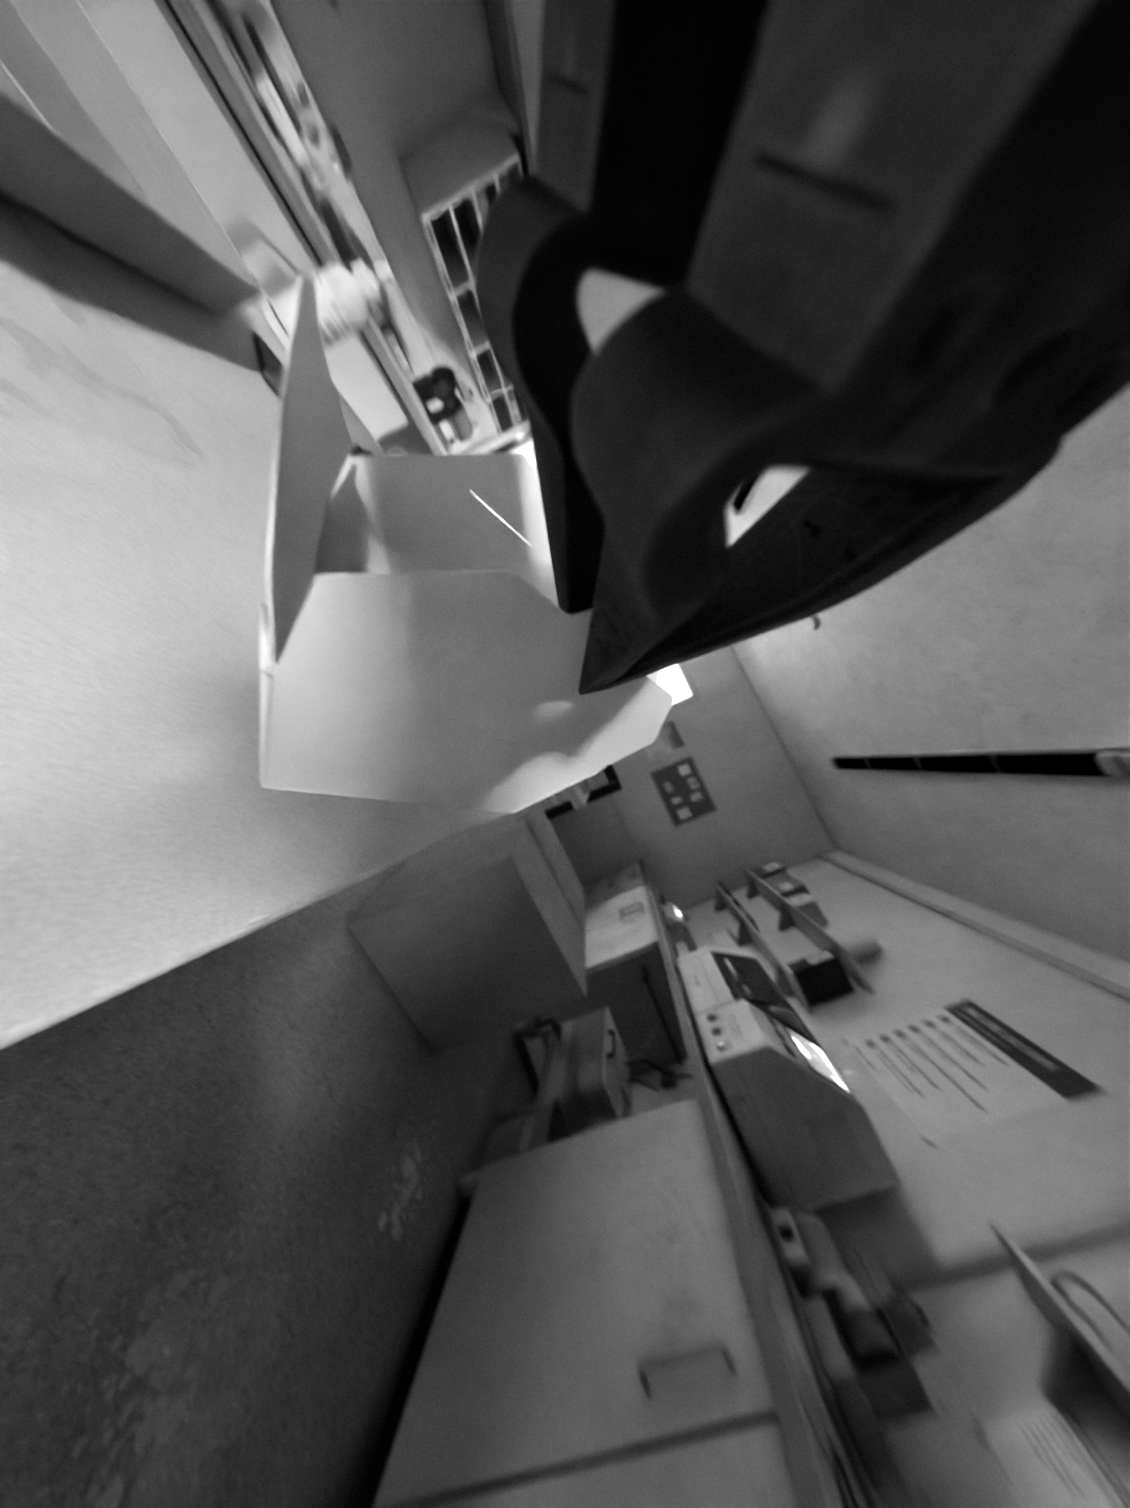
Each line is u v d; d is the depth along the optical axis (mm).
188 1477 492
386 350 1180
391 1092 991
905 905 2168
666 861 3354
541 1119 1196
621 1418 557
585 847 3465
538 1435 574
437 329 1596
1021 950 1588
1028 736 1369
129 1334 496
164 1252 549
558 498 61
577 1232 809
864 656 1958
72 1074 539
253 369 275
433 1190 986
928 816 2011
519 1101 1489
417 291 1462
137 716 111
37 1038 525
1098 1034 1211
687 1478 491
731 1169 779
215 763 127
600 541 68
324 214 1097
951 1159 1075
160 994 659
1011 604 1246
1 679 88
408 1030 1127
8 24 173
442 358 1700
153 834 103
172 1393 507
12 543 101
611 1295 691
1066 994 1363
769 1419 511
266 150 767
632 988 1844
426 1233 921
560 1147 1016
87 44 190
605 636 61
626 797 3452
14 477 107
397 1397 725
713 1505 467
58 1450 425
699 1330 607
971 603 1361
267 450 245
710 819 3332
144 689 116
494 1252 839
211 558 163
